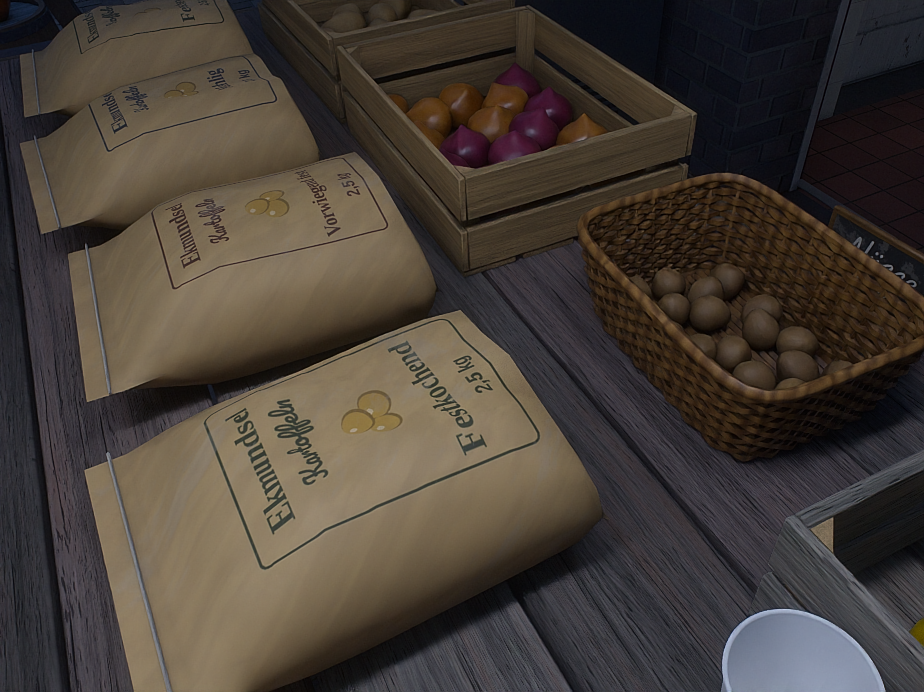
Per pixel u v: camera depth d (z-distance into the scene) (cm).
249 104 87.0
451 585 48.9
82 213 81.5
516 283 80.4
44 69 110.2
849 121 312.0
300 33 110.3
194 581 47.9
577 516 51.6
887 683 41.7
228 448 50.5
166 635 47.4
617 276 64.7
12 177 100.4
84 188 82.3
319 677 51.4
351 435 50.3
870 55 330.7
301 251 66.6
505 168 75.0
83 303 71.3
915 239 253.5
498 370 53.9
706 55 246.3
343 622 46.1
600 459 63.3
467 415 50.1
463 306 78.1
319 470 47.7
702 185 75.8
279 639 44.4
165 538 51.2
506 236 80.3
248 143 86.2
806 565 44.7
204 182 85.7
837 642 42.8
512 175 75.9
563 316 76.4
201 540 48.4
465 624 53.5
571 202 81.3
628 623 53.0
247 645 44.1
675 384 64.2
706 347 67.2
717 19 236.9
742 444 60.6
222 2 109.6
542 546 51.9
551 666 51.1
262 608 44.5
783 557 46.5
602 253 66.8
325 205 70.0
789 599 47.8
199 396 70.4
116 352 66.2
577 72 98.8
